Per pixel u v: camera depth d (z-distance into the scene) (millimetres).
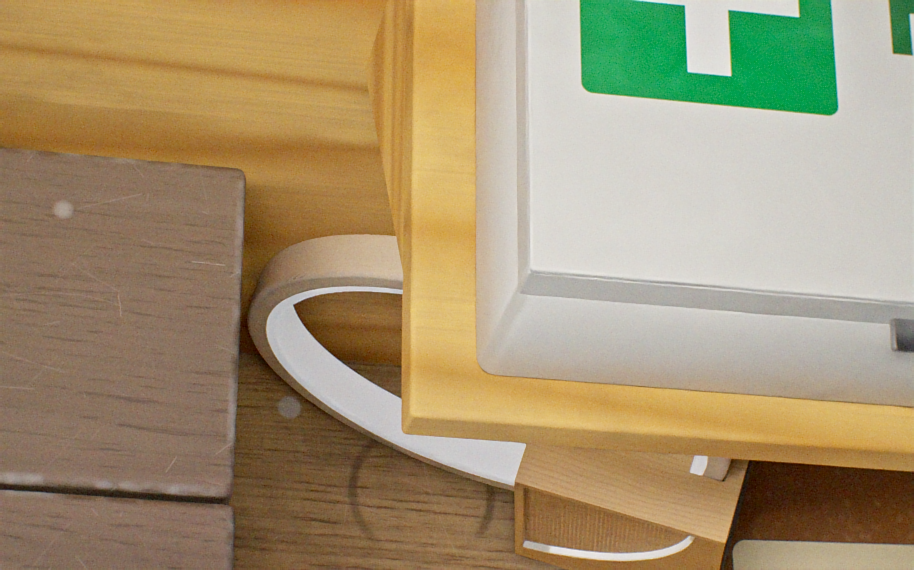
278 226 1091
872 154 748
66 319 938
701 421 791
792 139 745
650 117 739
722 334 752
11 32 943
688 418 791
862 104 754
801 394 794
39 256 946
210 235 963
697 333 752
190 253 958
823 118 750
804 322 744
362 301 1161
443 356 784
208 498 924
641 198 727
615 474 1110
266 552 1179
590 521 1136
